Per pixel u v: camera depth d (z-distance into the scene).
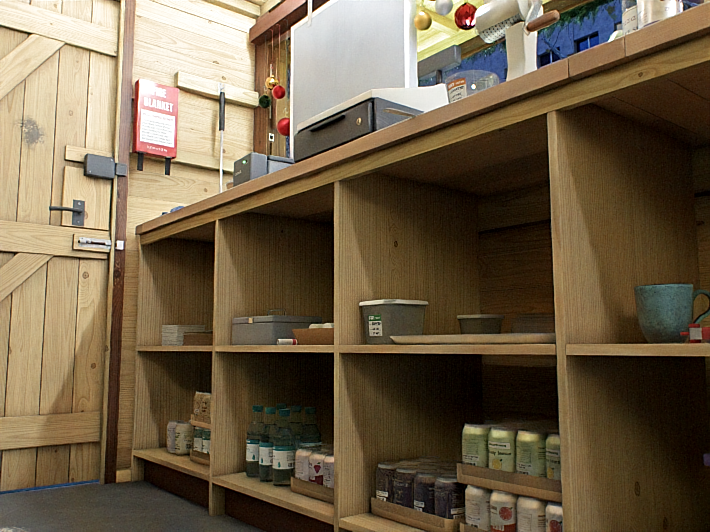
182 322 2.701
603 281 1.178
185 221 2.303
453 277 1.841
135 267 2.663
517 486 1.222
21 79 2.437
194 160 2.826
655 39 0.981
